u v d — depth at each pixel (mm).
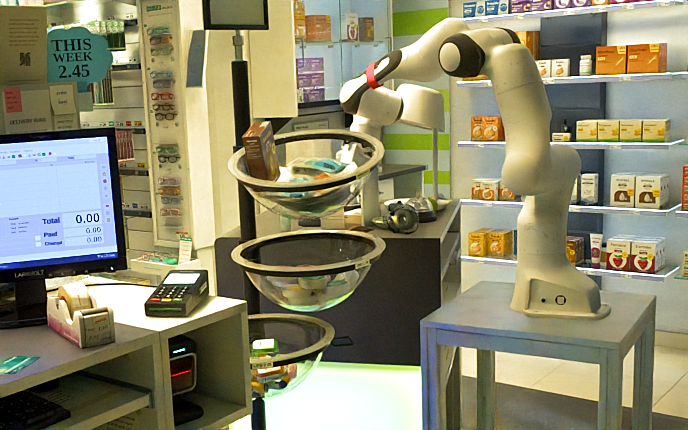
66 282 1957
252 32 4271
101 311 1472
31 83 1860
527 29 4573
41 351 1456
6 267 1626
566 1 4199
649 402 2218
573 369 4145
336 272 1812
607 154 4420
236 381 1737
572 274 2063
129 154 4705
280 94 4226
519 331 1966
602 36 4274
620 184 4193
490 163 4836
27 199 1624
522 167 1984
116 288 1873
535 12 4280
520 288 2112
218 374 1766
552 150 2026
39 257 1639
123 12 4715
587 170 4426
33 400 1467
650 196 4112
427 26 4913
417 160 5102
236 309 1685
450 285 2848
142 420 1580
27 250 1632
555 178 2019
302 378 2413
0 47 1783
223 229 4558
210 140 4508
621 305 2122
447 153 4970
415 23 4958
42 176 1628
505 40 2138
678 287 4311
